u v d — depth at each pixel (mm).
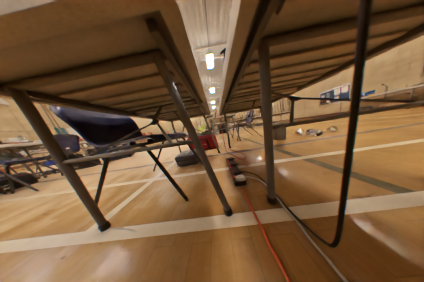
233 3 175
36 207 667
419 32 307
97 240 351
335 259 214
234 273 218
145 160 1637
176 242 301
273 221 314
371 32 300
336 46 325
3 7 126
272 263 224
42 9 130
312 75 567
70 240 369
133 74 309
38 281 263
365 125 1478
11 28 143
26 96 275
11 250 369
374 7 223
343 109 4453
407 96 2955
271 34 248
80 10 136
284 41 254
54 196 799
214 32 5381
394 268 190
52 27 149
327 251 228
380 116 2103
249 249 255
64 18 141
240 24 192
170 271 239
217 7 4262
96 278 249
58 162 312
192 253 267
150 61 245
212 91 11208
